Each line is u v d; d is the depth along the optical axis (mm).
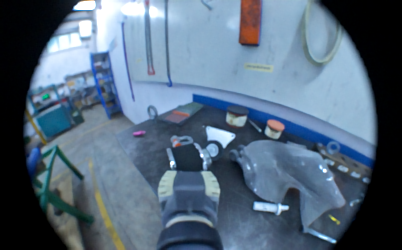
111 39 1337
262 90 417
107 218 647
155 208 833
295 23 202
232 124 464
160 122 498
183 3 387
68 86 2361
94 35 2495
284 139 395
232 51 411
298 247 97
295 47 251
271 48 309
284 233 129
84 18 1626
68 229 319
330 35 144
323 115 280
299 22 191
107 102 2553
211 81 559
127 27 797
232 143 376
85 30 1549
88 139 1626
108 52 1670
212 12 351
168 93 918
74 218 411
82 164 1108
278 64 324
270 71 357
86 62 2804
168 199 87
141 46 794
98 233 505
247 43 310
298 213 155
